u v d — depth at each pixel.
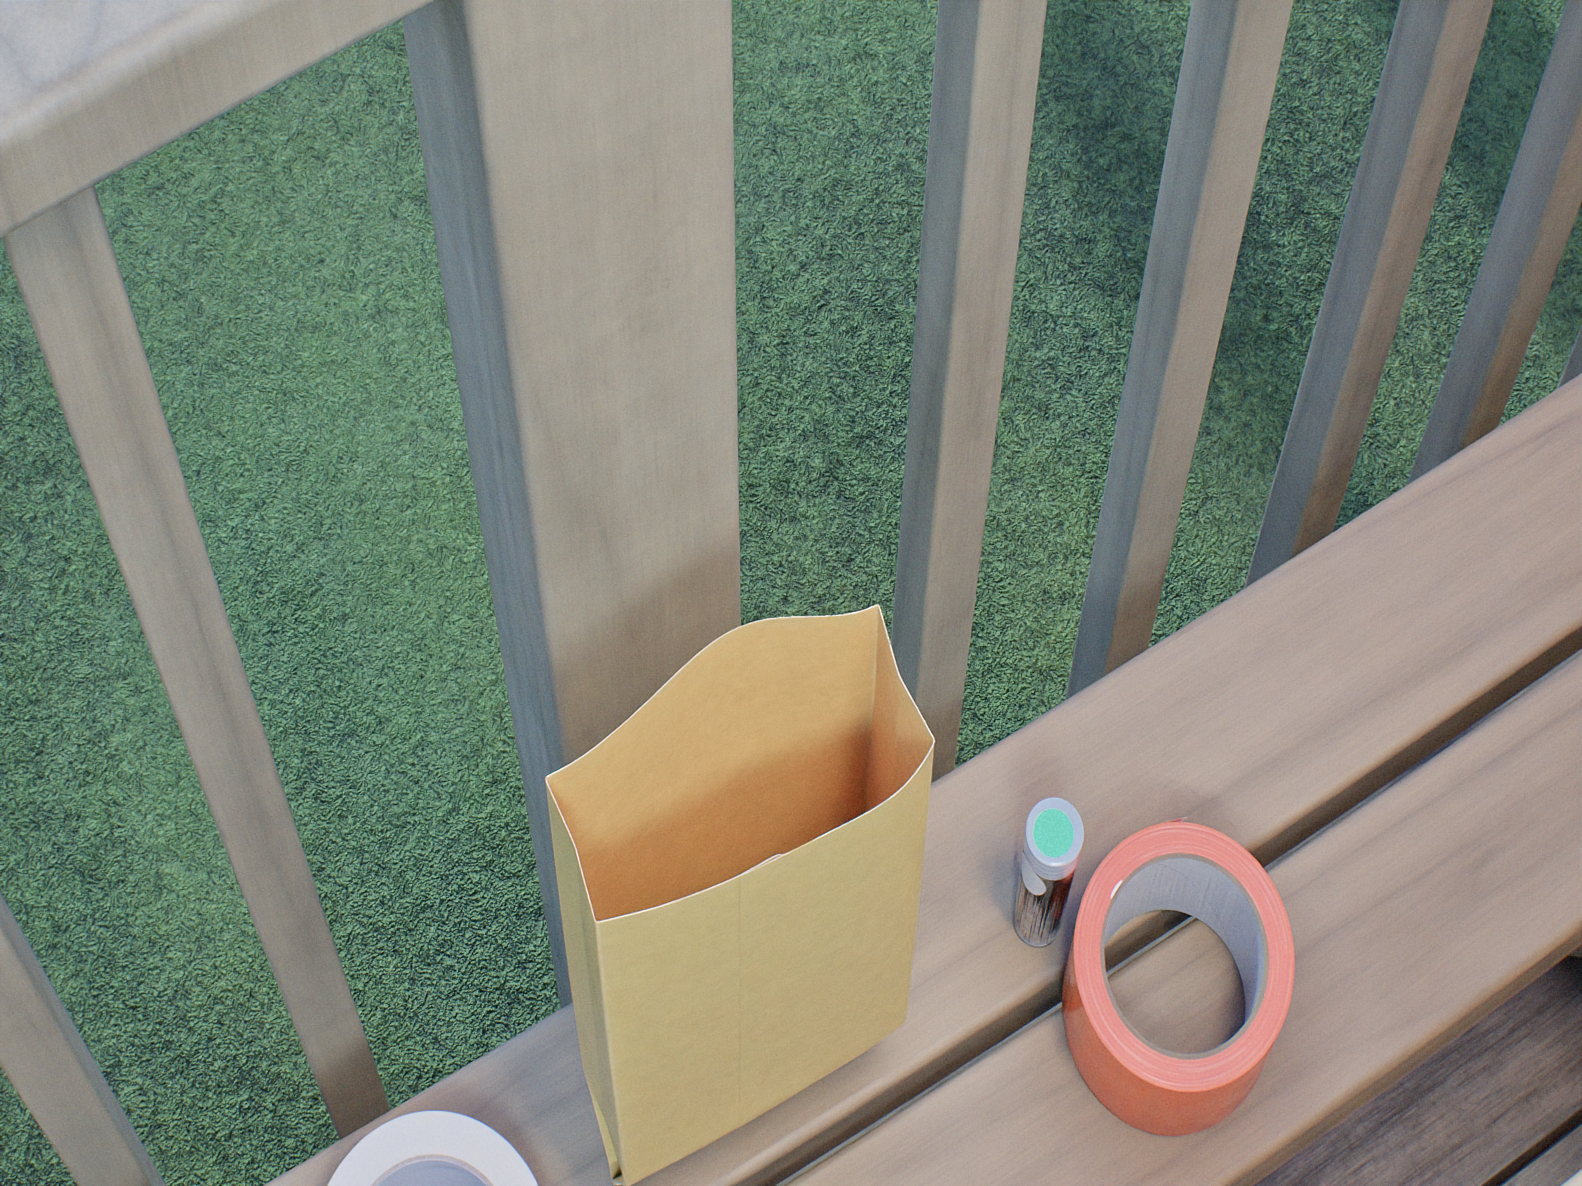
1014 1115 1.140
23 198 0.684
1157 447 1.246
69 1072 1.103
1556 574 1.248
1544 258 1.344
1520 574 1.248
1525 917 1.176
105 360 0.784
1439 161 1.189
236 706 0.967
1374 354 1.309
